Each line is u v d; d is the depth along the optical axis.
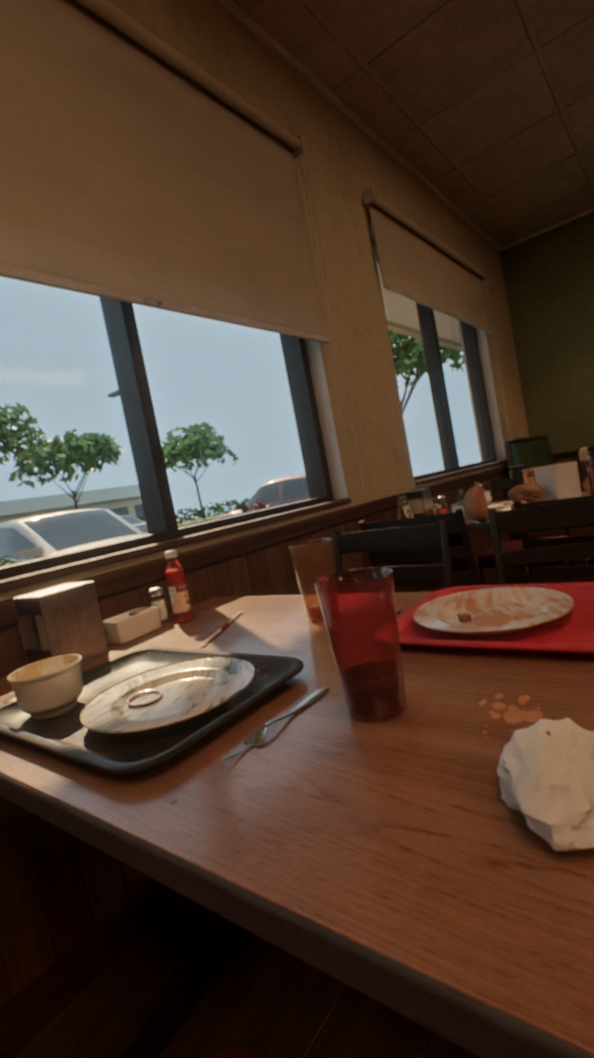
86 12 1.386
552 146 3.244
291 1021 0.968
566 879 0.298
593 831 0.309
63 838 1.120
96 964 1.143
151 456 1.512
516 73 2.554
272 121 1.944
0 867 1.020
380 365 2.579
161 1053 0.954
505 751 0.368
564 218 4.336
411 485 2.708
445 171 3.297
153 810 0.448
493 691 0.550
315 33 2.114
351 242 2.481
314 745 0.507
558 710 0.486
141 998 1.072
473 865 0.321
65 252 1.252
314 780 0.447
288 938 0.314
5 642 1.072
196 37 1.761
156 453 1.523
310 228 2.202
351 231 2.493
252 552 1.690
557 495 2.098
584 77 2.674
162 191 1.523
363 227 2.600
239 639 0.948
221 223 1.714
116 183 1.395
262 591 1.707
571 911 0.277
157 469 1.519
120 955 1.188
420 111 2.696
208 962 1.032
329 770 0.458
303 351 2.182
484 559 2.643
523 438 4.045
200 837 0.399
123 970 1.147
